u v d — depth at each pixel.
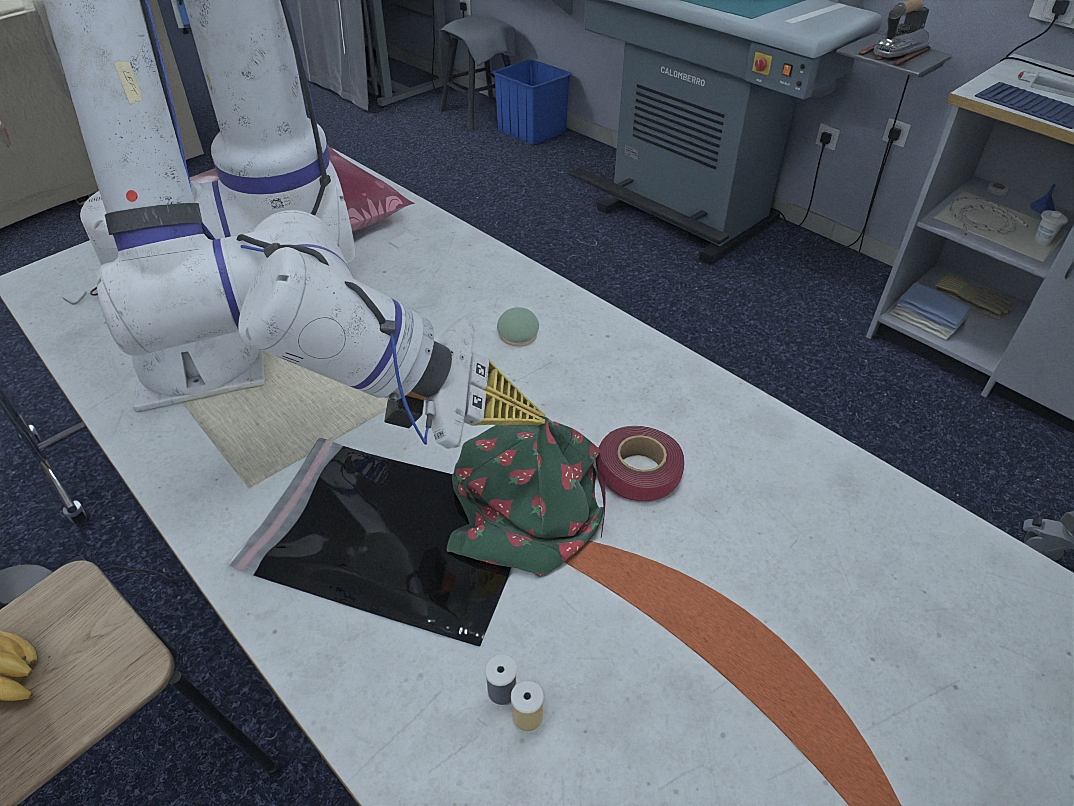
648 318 2.550
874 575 0.892
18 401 2.226
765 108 2.534
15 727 1.052
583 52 3.414
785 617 0.850
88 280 1.353
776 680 0.787
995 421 2.188
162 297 0.707
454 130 3.699
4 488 1.969
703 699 0.778
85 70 0.655
